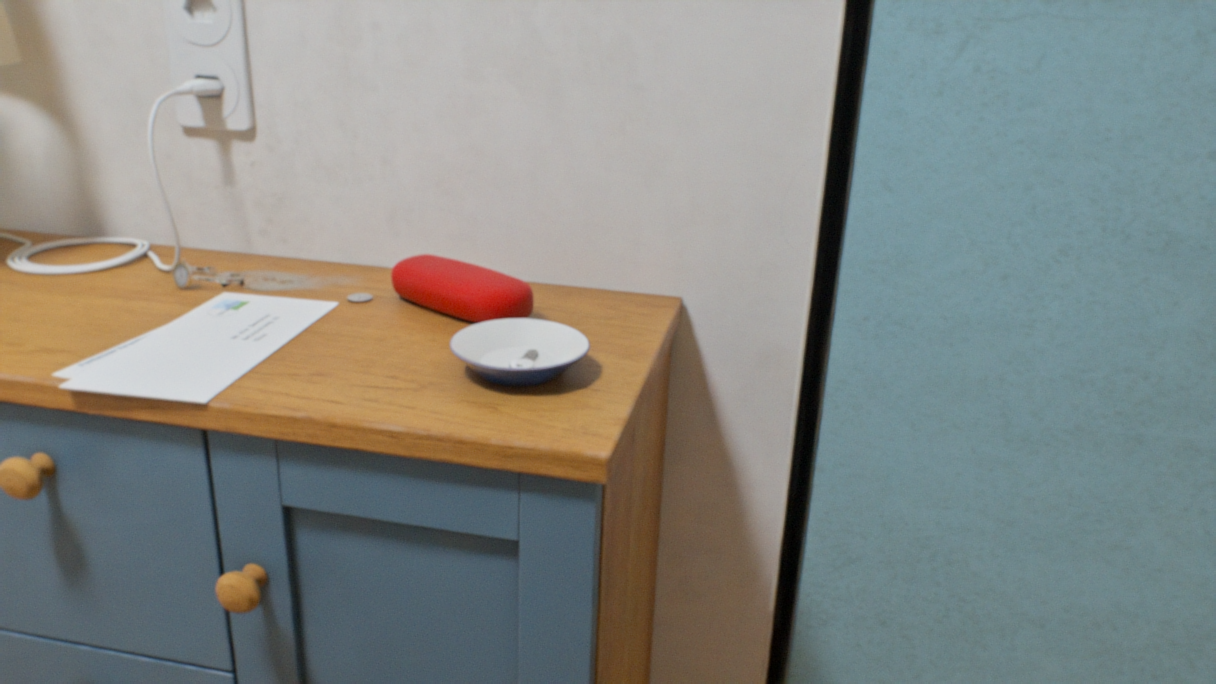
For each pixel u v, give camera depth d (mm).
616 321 878
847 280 951
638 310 909
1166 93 837
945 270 928
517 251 981
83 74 1014
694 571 1069
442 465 672
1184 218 869
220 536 736
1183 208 866
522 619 704
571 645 702
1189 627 1002
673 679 1125
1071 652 1040
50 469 744
